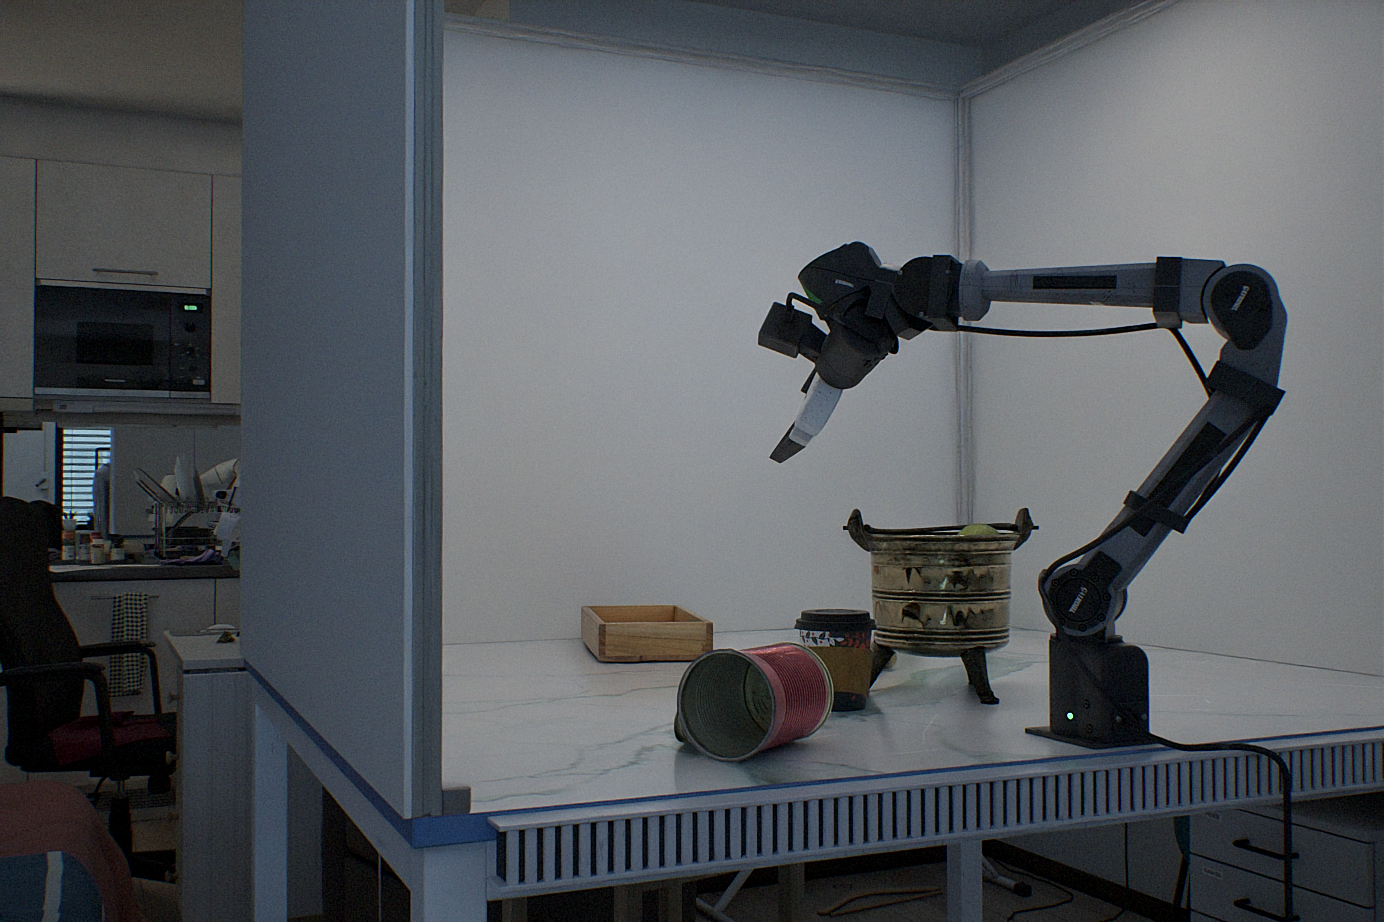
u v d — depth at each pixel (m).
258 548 1.685
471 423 2.032
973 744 1.168
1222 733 1.220
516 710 1.366
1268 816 2.452
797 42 4.118
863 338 1.280
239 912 3.354
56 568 4.742
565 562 2.086
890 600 1.445
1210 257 1.868
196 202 5.126
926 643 1.420
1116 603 1.165
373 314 1.004
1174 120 1.932
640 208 2.150
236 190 5.186
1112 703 1.123
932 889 3.913
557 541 2.082
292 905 3.406
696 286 2.186
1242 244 1.816
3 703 4.608
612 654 1.760
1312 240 1.712
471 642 2.024
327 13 1.216
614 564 2.118
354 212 1.081
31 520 3.921
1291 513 1.738
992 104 2.325
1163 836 3.635
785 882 2.441
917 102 2.364
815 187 2.279
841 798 0.993
